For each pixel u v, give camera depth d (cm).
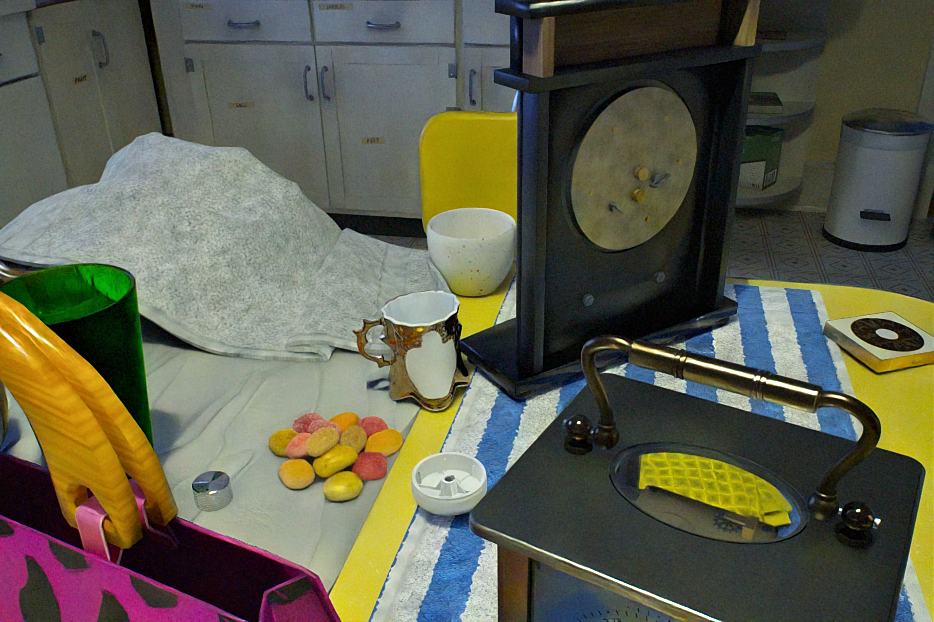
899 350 69.0
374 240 92.0
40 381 26.6
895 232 276.7
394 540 52.4
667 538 27.8
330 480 56.0
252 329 76.3
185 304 74.0
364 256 86.9
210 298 75.4
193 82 281.8
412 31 257.5
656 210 66.8
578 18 56.8
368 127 276.0
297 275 81.2
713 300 73.7
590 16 57.3
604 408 30.7
